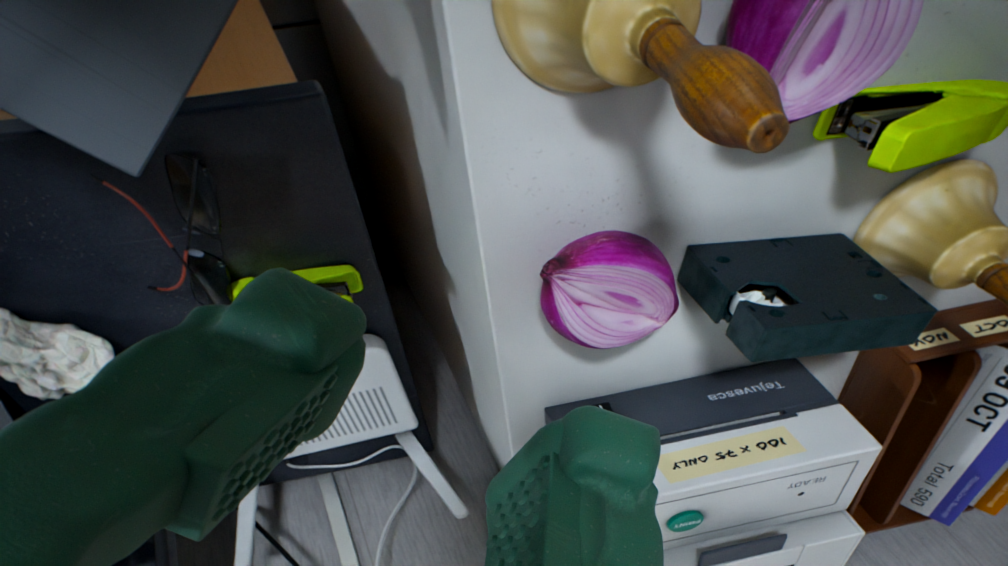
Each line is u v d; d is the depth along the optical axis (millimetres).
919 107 393
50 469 84
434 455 877
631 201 413
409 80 504
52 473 84
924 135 367
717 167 408
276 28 893
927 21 372
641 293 411
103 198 523
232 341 104
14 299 571
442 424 909
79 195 518
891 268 480
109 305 592
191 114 492
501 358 491
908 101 399
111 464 87
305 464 806
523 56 331
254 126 506
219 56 559
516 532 117
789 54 320
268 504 844
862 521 716
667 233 437
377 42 570
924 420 600
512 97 351
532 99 354
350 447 799
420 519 817
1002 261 434
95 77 330
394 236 965
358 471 868
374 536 806
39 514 81
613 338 431
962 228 435
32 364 581
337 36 784
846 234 471
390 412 724
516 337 478
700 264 436
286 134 514
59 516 82
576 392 538
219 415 96
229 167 524
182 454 91
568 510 112
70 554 81
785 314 403
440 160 500
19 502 81
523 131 366
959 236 435
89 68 327
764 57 315
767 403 523
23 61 321
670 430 513
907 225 452
